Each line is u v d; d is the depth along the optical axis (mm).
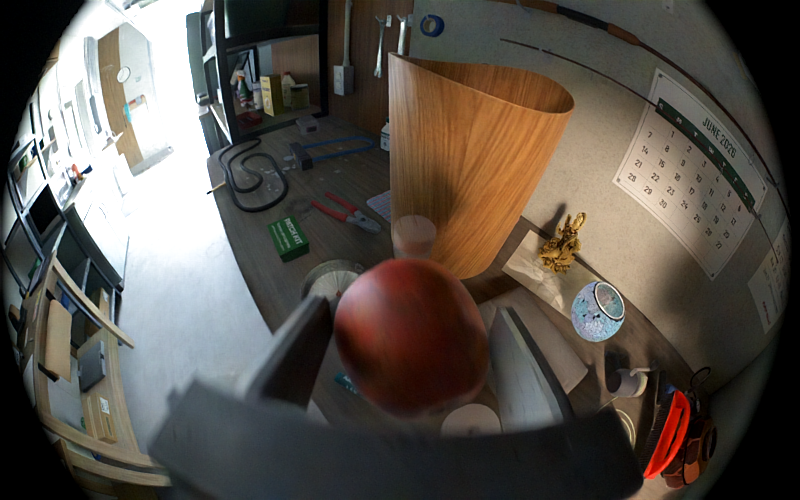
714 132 111
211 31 827
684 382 221
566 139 391
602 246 421
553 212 492
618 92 255
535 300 389
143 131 2221
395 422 254
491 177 251
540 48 286
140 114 2011
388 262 107
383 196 557
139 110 1956
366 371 81
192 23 1104
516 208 301
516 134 208
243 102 1105
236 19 545
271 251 424
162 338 1017
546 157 244
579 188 417
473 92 187
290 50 987
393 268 100
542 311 350
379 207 528
